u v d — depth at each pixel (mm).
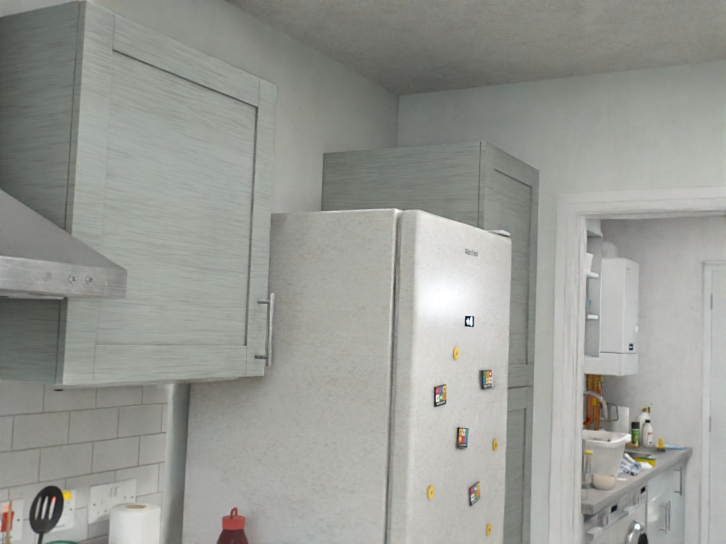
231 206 1971
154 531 2004
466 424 2206
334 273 2075
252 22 2581
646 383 5766
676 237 5744
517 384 2868
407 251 1984
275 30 2682
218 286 1931
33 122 1635
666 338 5726
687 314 5673
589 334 4781
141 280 1725
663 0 2346
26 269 1305
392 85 3257
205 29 2397
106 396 2073
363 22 2602
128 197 1695
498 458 2400
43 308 1583
